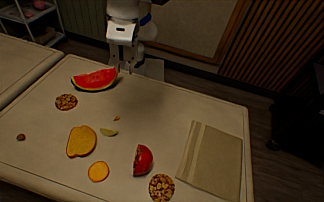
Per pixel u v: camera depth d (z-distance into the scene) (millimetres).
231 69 2027
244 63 1944
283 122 1675
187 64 2163
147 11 984
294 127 1404
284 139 1537
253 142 1714
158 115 874
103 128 751
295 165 1614
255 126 1847
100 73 883
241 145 820
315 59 1535
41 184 618
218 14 1636
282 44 1697
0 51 1014
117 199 617
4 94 835
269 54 1789
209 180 691
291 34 1608
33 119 769
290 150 1713
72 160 679
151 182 654
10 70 932
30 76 933
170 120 864
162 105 919
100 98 893
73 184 628
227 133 847
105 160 696
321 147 1545
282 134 1499
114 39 437
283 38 1649
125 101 904
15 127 734
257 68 1943
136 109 880
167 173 697
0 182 1212
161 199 624
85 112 826
